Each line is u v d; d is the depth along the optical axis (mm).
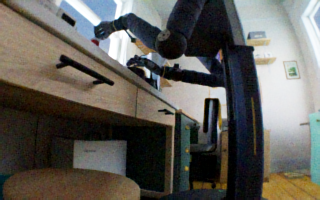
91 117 587
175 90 2483
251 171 457
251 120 500
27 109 477
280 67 1911
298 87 1744
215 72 862
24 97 261
